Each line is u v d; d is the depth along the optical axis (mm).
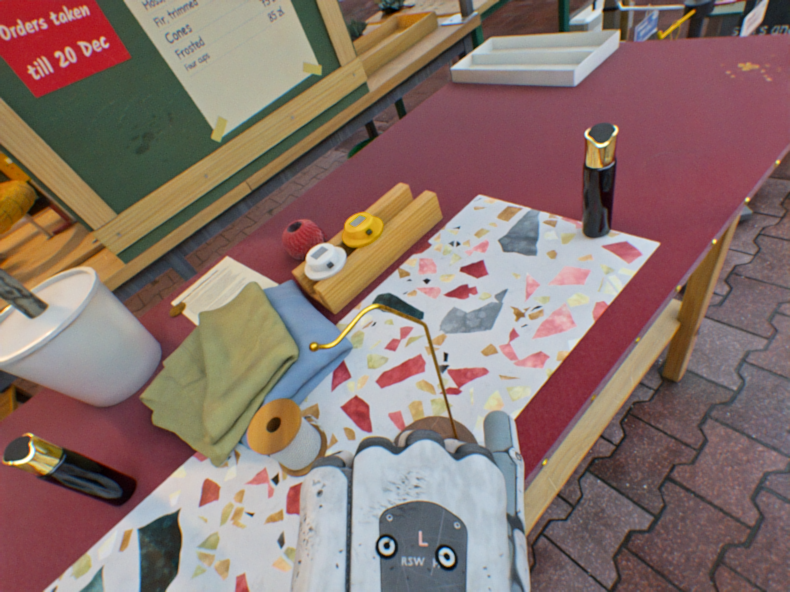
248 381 456
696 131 559
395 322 507
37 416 622
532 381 396
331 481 148
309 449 401
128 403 573
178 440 497
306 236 624
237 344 519
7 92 668
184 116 836
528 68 852
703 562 867
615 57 769
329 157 2833
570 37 841
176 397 514
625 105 655
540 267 488
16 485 538
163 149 835
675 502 948
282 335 489
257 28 858
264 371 457
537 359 410
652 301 412
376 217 587
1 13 633
